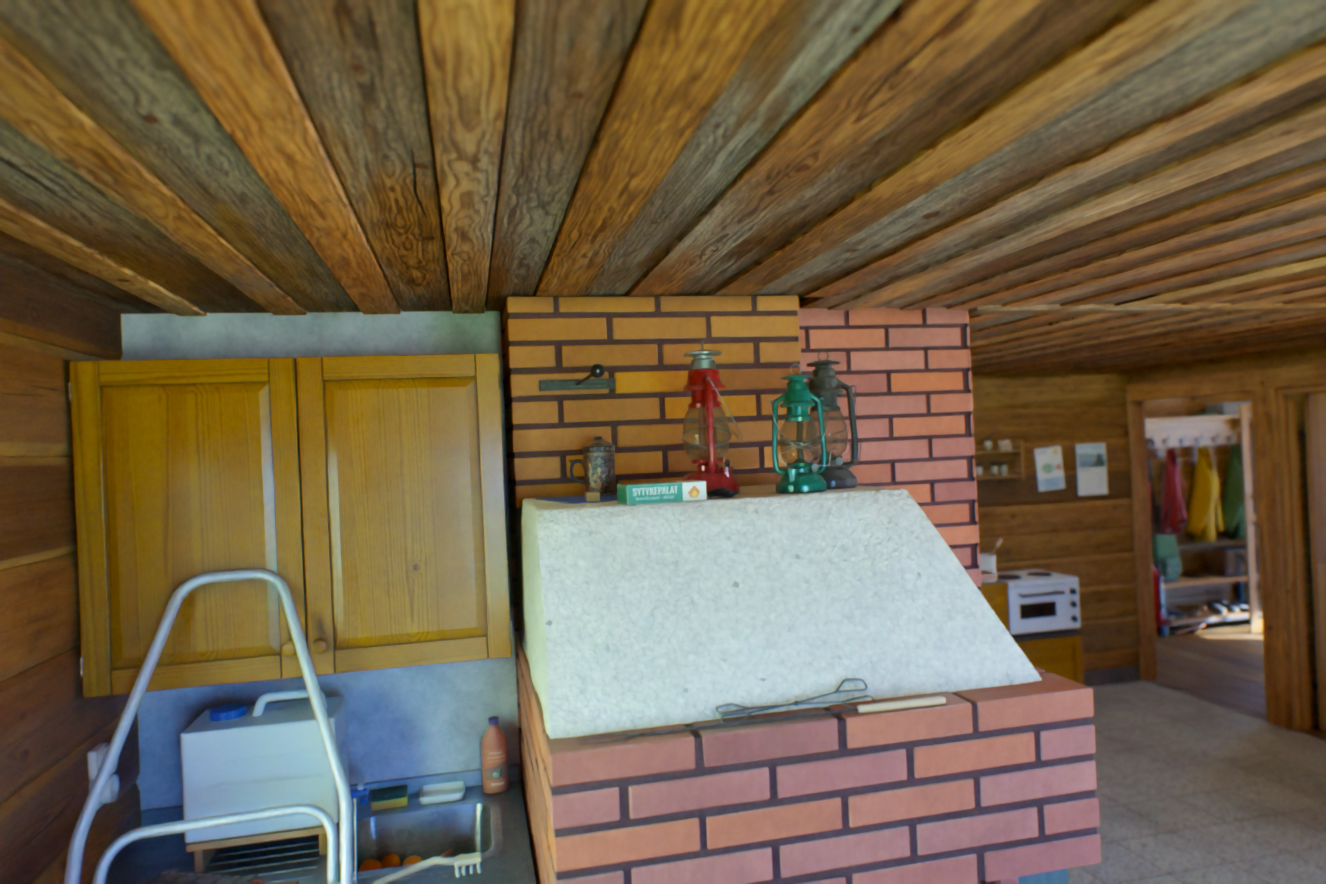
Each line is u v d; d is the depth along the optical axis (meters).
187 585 1.944
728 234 1.680
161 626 1.890
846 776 1.582
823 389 2.030
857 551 1.802
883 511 1.853
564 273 1.975
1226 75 1.038
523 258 1.837
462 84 0.952
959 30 0.877
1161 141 1.247
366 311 2.356
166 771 2.278
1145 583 6.144
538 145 1.170
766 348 2.371
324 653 2.045
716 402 1.970
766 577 1.741
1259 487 5.146
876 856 1.594
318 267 1.835
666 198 1.444
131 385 1.969
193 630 1.987
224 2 0.763
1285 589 5.026
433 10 0.792
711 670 1.645
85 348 2.062
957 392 2.818
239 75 0.906
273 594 2.028
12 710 1.663
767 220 1.615
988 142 1.218
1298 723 4.994
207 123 1.045
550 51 0.898
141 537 1.966
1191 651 6.879
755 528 1.778
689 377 1.984
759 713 1.632
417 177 1.280
